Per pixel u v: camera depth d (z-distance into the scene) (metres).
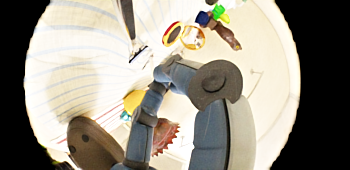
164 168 0.460
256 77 0.225
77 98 0.053
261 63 0.180
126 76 0.144
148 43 0.123
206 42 0.330
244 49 0.237
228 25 0.241
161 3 0.060
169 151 0.609
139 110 0.062
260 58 0.178
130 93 0.219
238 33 0.226
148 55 0.140
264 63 0.161
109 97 0.132
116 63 0.094
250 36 0.181
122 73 0.125
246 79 0.270
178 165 0.585
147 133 0.050
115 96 0.154
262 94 0.201
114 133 0.574
